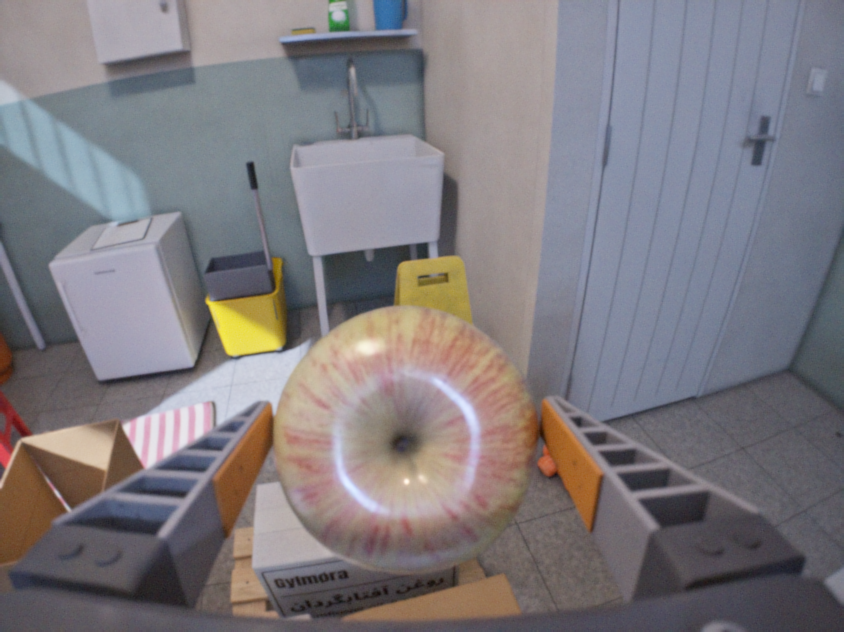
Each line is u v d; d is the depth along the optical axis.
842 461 1.289
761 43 0.990
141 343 1.772
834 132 1.191
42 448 0.909
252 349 1.948
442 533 0.102
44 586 0.055
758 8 0.940
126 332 1.732
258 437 0.114
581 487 0.097
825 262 1.485
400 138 1.982
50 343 2.142
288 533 0.747
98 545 0.062
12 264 1.895
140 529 0.077
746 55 1.000
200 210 2.035
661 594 0.063
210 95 1.804
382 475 0.107
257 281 1.801
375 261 2.382
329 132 2.009
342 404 0.107
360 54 1.871
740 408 1.582
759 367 1.686
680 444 1.456
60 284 1.527
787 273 1.449
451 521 0.102
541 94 1.006
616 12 0.888
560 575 1.090
